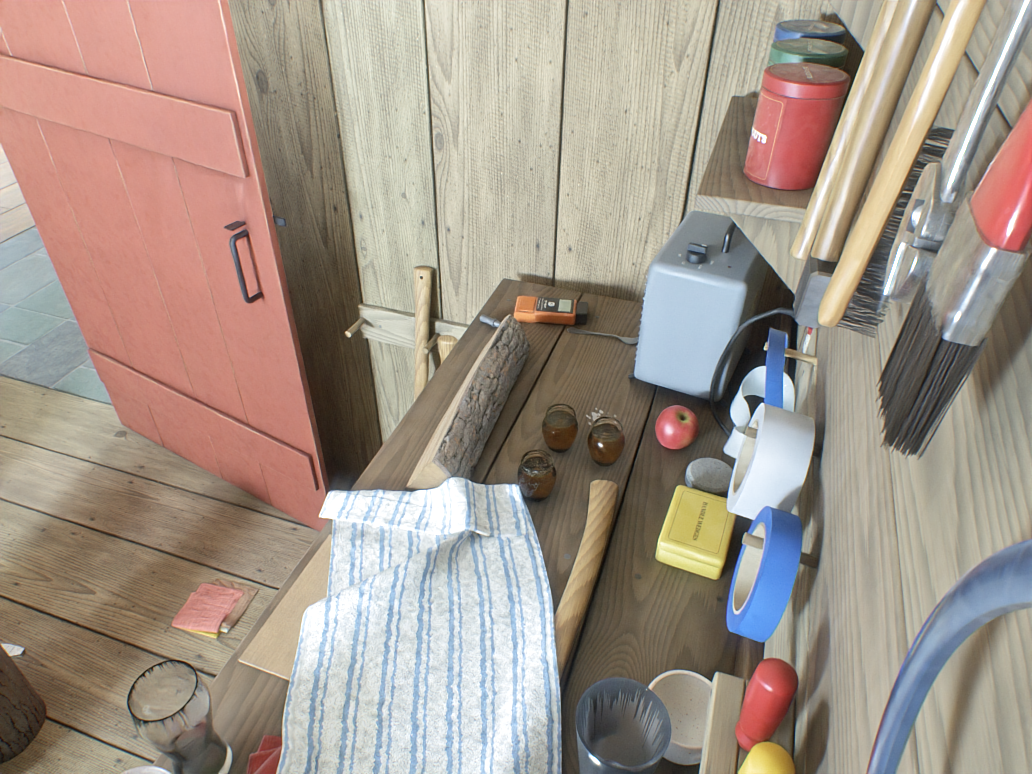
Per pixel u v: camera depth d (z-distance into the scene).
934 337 0.267
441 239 1.687
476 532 1.039
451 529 1.024
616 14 1.284
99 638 1.889
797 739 0.526
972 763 0.255
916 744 0.312
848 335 0.680
